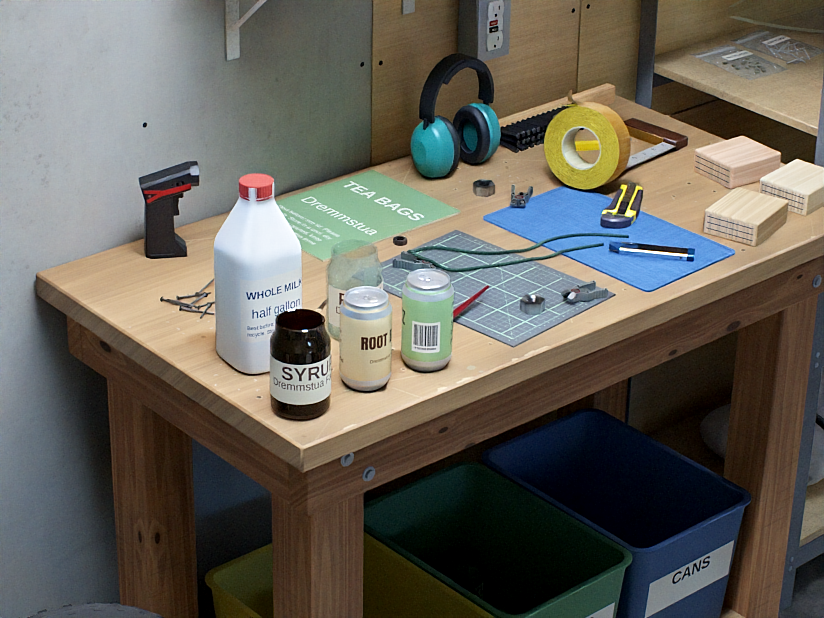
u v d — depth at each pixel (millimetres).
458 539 3519
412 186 3249
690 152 3393
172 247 3000
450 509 3484
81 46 2885
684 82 3603
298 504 2636
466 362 2737
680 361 4072
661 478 3545
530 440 3565
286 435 2561
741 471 3410
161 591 3123
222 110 3093
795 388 3339
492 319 2842
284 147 3200
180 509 3089
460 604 3118
